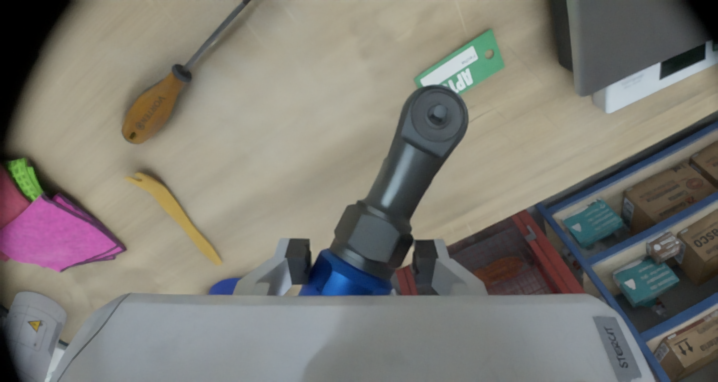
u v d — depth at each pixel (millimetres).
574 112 399
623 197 1746
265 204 411
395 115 362
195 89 303
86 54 257
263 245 458
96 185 346
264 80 311
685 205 1508
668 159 1615
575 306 122
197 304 117
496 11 303
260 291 134
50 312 437
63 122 291
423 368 101
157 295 120
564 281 1437
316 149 373
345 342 108
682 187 1566
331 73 319
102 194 356
